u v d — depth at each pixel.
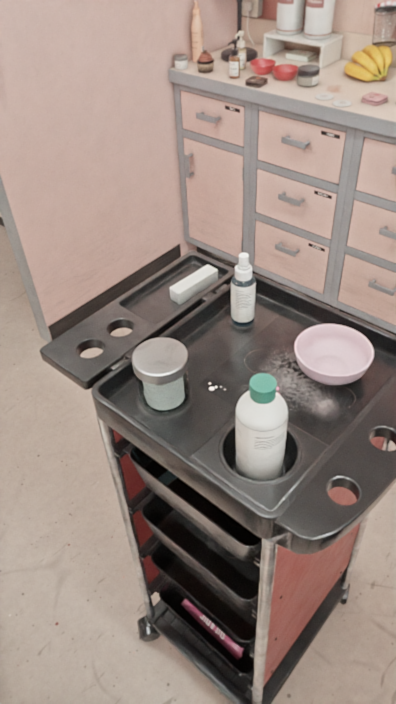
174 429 0.765
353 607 1.410
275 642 0.996
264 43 2.061
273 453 0.659
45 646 1.375
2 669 1.343
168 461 0.723
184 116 2.146
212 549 1.005
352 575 1.470
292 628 1.069
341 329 0.845
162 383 0.735
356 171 1.778
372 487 0.653
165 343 0.769
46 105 1.738
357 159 1.753
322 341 0.859
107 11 1.762
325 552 0.994
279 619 0.935
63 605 1.446
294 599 0.961
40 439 1.849
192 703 1.273
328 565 1.076
